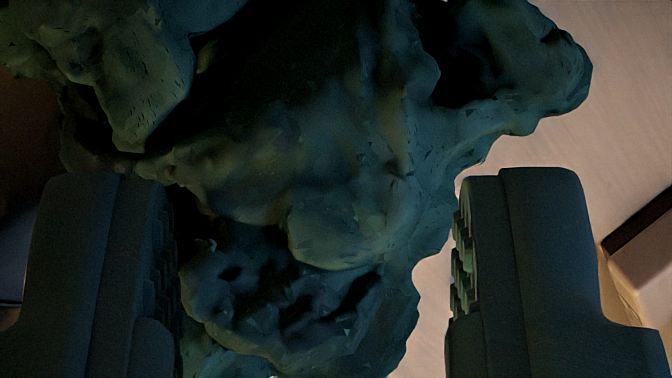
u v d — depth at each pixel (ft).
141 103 0.599
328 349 0.609
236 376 0.640
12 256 0.778
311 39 0.608
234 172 0.595
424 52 0.603
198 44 0.628
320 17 0.612
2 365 0.396
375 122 0.594
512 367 0.405
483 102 0.606
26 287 0.429
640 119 1.057
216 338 0.601
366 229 0.598
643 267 1.140
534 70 0.607
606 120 1.031
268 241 0.609
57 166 0.748
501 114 0.609
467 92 0.617
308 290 0.610
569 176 0.470
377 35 0.596
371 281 0.625
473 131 0.604
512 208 0.451
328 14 0.611
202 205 0.628
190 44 0.626
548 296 0.424
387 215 0.595
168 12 0.599
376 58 0.595
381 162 0.596
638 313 1.174
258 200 0.597
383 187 0.595
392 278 0.627
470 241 0.446
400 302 0.630
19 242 0.773
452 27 0.610
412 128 0.592
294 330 0.603
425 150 0.598
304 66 0.600
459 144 0.603
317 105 0.592
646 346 0.409
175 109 0.607
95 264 0.429
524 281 0.429
